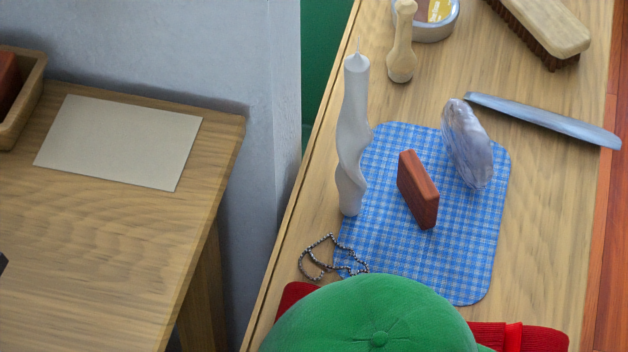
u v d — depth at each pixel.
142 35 0.936
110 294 0.840
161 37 0.932
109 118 0.953
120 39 0.947
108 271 0.854
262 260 1.161
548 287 0.987
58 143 0.935
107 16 0.928
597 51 1.180
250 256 1.160
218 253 1.082
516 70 1.160
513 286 0.988
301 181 1.065
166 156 0.926
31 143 0.937
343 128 0.946
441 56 1.173
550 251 1.012
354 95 0.897
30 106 0.949
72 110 0.959
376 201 1.047
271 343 0.846
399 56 1.119
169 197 0.900
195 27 0.912
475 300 0.977
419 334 0.784
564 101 1.132
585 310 1.718
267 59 0.920
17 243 0.870
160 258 0.862
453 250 1.012
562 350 0.895
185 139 0.938
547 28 1.144
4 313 0.828
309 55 1.834
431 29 1.165
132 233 0.877
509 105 1.125
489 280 0.991
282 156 1.060
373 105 1.127
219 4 0.884
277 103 0.986
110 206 0.894
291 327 0.834
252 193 1.073
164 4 0.900
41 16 0.949
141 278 0.850
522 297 0.981
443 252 1.010
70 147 0.932
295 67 1.038
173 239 0.873
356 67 0.880
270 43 0.907
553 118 1.114
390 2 1.226
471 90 1.141
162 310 0.832
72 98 0.968
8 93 0.931
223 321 1.176
